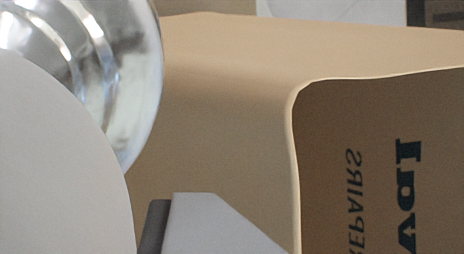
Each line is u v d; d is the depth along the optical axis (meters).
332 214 0.519
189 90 0.348
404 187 0.470
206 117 0.341
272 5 1.478
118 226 0.148
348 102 0.497
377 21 1.557
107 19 0.229
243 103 0.321
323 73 0.323
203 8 0.589
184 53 0.400
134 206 0.396
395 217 0.478
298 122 0.534
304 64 0.350
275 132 0.308
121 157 0.243
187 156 0.357
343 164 0.507
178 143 0.361
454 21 1.613
